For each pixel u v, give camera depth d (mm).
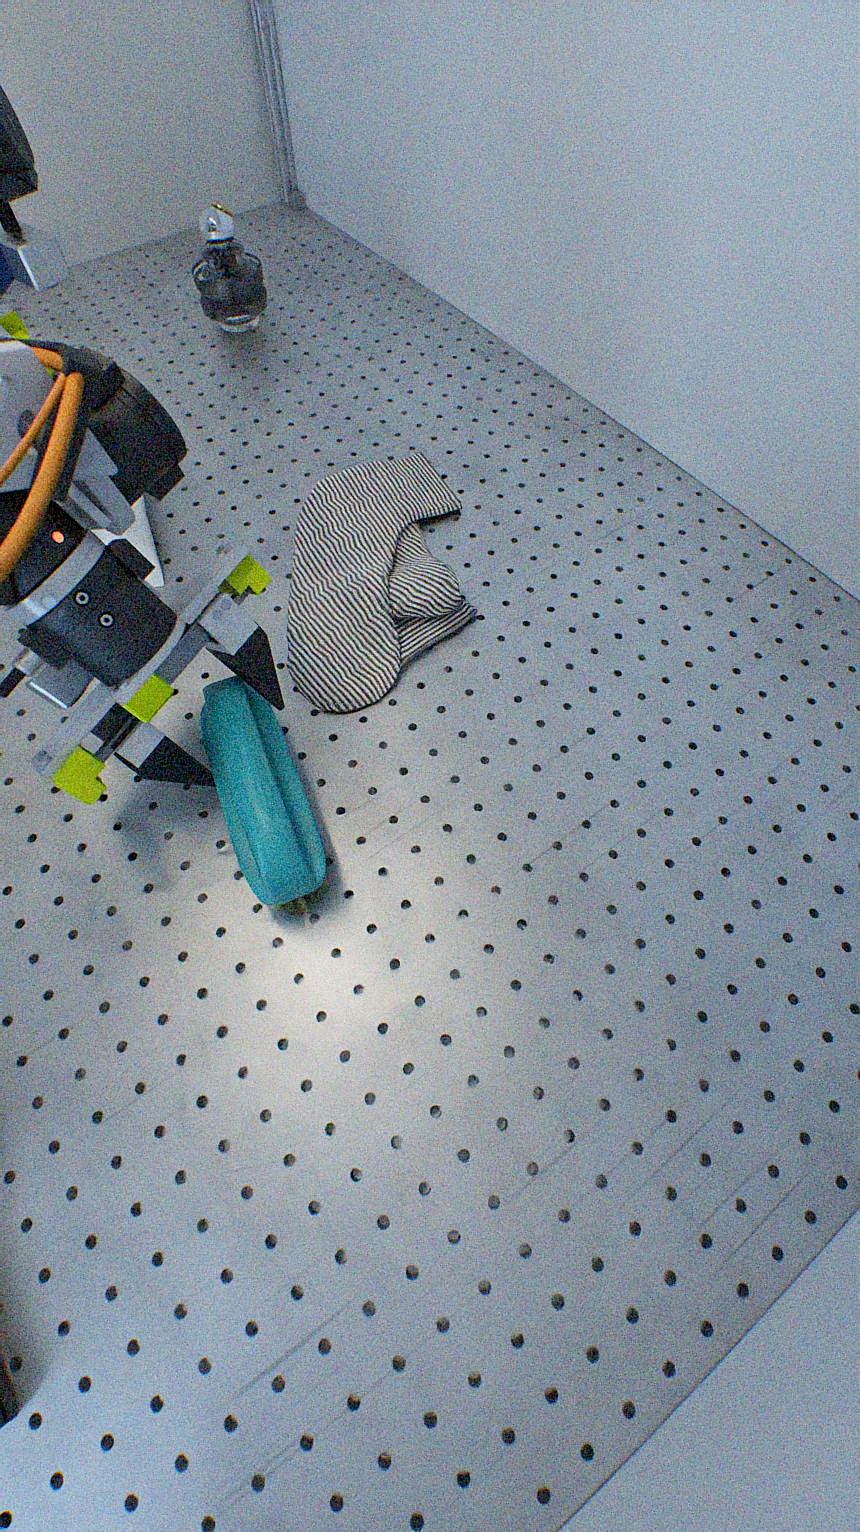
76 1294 303
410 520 545
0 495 275
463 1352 292
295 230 844
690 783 437
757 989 371
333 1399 284
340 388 661
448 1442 276
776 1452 220
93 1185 326
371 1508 265
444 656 490
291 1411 282
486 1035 361
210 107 764
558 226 565
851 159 366
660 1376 287
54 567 301
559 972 377
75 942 387
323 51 684
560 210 554
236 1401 284
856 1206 318
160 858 413
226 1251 312
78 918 394
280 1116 342
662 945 384
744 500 557
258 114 797
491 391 657
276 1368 290
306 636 488
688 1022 363
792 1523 190
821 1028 360
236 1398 284
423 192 680
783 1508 198
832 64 347
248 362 686
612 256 537
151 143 757
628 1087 347
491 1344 294
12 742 456
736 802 430
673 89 425
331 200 824
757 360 482
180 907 397
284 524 562
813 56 352
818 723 459
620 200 503
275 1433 278
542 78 498
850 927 388
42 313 747
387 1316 299
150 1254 311
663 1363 298
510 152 563
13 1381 286
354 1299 303
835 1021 362
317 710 468
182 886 404
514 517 564
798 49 356
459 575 531
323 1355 292
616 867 408
